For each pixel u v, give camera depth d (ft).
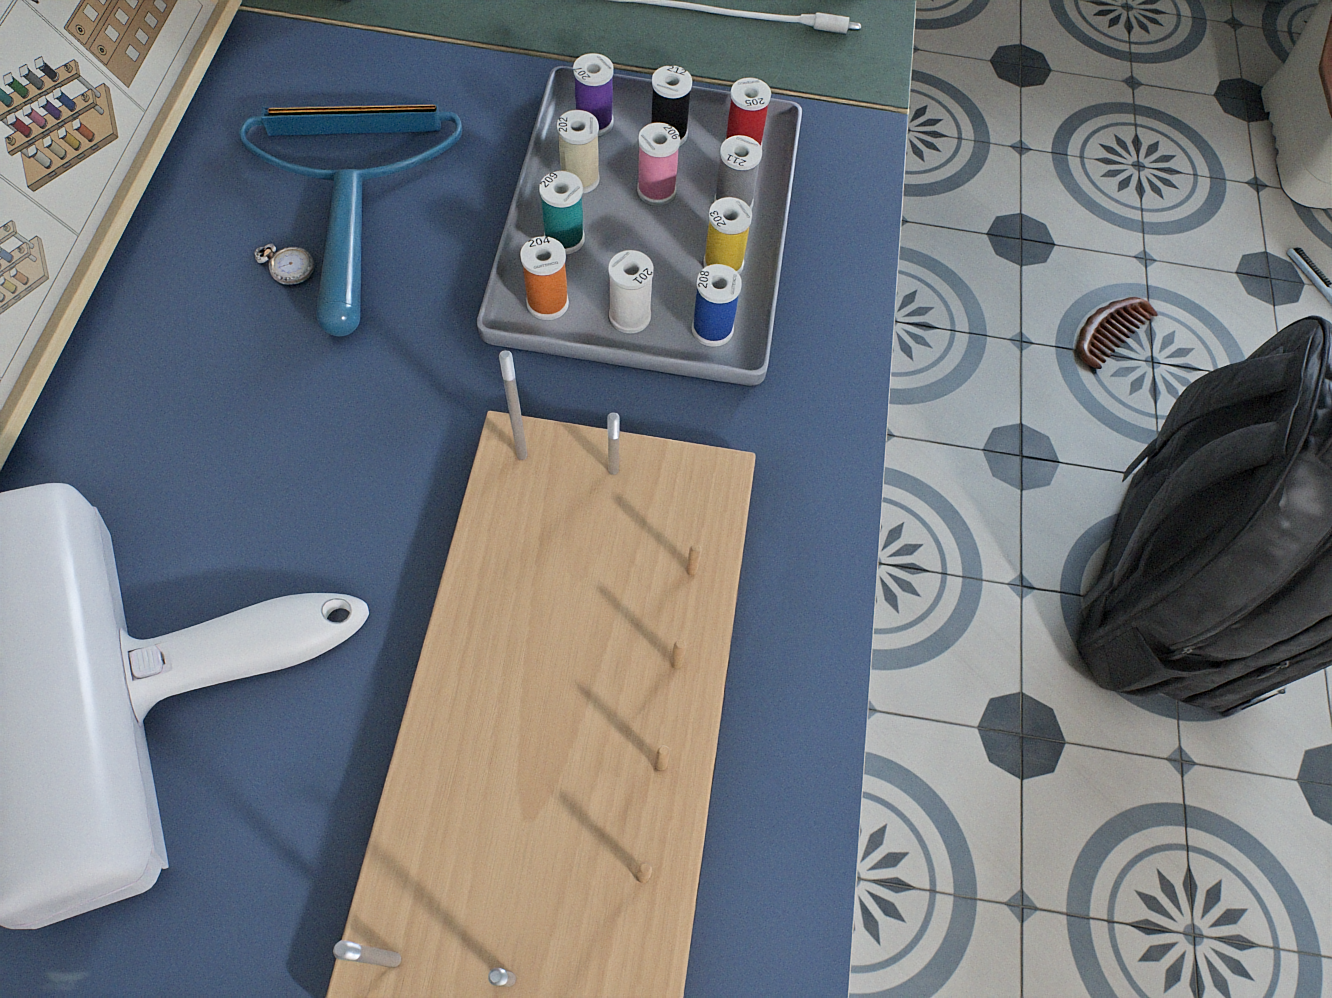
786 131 2.262
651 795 1.569
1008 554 4.605
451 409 1.912
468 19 2.381
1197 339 5.210
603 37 2.380
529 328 1.988
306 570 1.754
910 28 2.456
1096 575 4.584
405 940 1.459
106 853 1.374
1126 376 5.081
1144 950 3.892
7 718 1.417
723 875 1.572
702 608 1.709
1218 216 5.596
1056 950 3.874
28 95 1.900
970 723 4.248
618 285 1.875
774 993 1.503
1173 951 3.896
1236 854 4.073
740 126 2.140
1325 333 3.358
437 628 1.667
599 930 1.479
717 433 1.922
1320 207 5.652
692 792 1.574
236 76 2.258
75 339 1.933
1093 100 5.944
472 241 2.091
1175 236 5.514
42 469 1.809
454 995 1.431
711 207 1.960
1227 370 3.719
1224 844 4.087
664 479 1.814
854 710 1.700
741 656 1.730
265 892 1.524
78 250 1.966
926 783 4.126
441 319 2.001
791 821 1.614
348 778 1.604
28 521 1.557
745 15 2.429
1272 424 3.374
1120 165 5.724
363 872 1.496
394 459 1.859
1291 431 3.248
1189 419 3.843
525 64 2.326
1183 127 5.888
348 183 2.064
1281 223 5.600
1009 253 5.391
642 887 1.509
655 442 1.846
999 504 4.717
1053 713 4.288
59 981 1.457
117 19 2.076
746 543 1.825
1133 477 4.769
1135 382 5.068
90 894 1.396
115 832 1.395
